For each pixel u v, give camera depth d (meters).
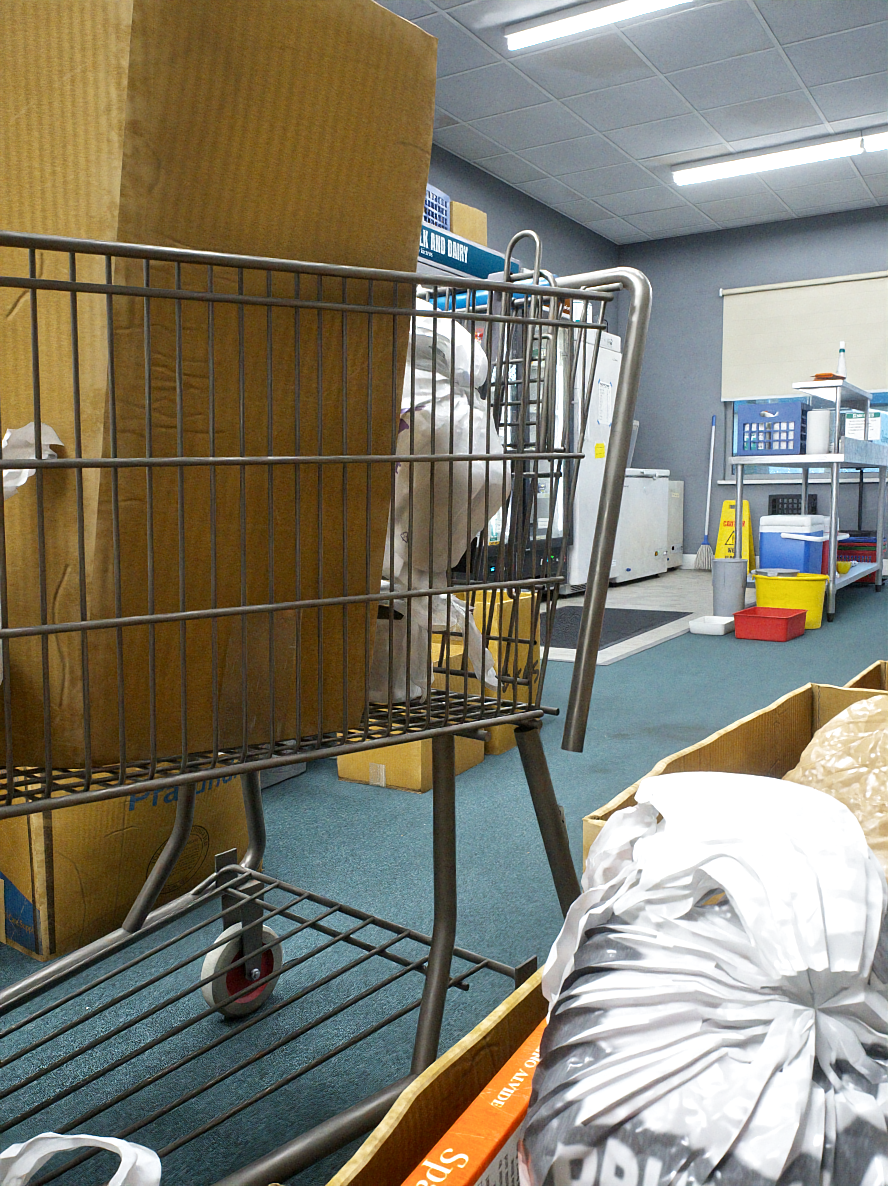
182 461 0.651
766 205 7.568
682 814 0.459
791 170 6.729
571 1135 0.338
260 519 0.746
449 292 1.084
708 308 8.371
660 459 8.731
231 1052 1.268
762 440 5.266
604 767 2.542
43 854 1.498
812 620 4.947
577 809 2.212
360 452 0.802
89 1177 1.039
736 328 8.251
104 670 0.686
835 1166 0.313
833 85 5.315
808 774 0.978
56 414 0.652
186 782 0.681
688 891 0.417
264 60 0.681
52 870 1.506
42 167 0.629
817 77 5.208
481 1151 0.456
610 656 4.217
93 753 0.693
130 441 0.667
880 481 6.545
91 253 0.589
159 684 0.717
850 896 0.369
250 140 0.684
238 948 1.332
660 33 4.675
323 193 0.729
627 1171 0.328
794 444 5.187
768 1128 0.319
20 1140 1.100
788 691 3.457
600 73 5.117
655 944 0.407
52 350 0.646
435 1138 0.527
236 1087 1.193
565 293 0.933
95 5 0.614
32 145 0.628
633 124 5.852
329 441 0.777
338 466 0.788
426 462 0.904
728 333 8.290
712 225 8.133
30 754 0.688
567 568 6.400
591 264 8.252
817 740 1.024
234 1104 1.160
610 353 6.638
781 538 5.356
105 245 0.592
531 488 1.030
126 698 0.702
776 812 0.436
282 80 0.692
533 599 0.960
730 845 0.421
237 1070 0.862
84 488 0.658
